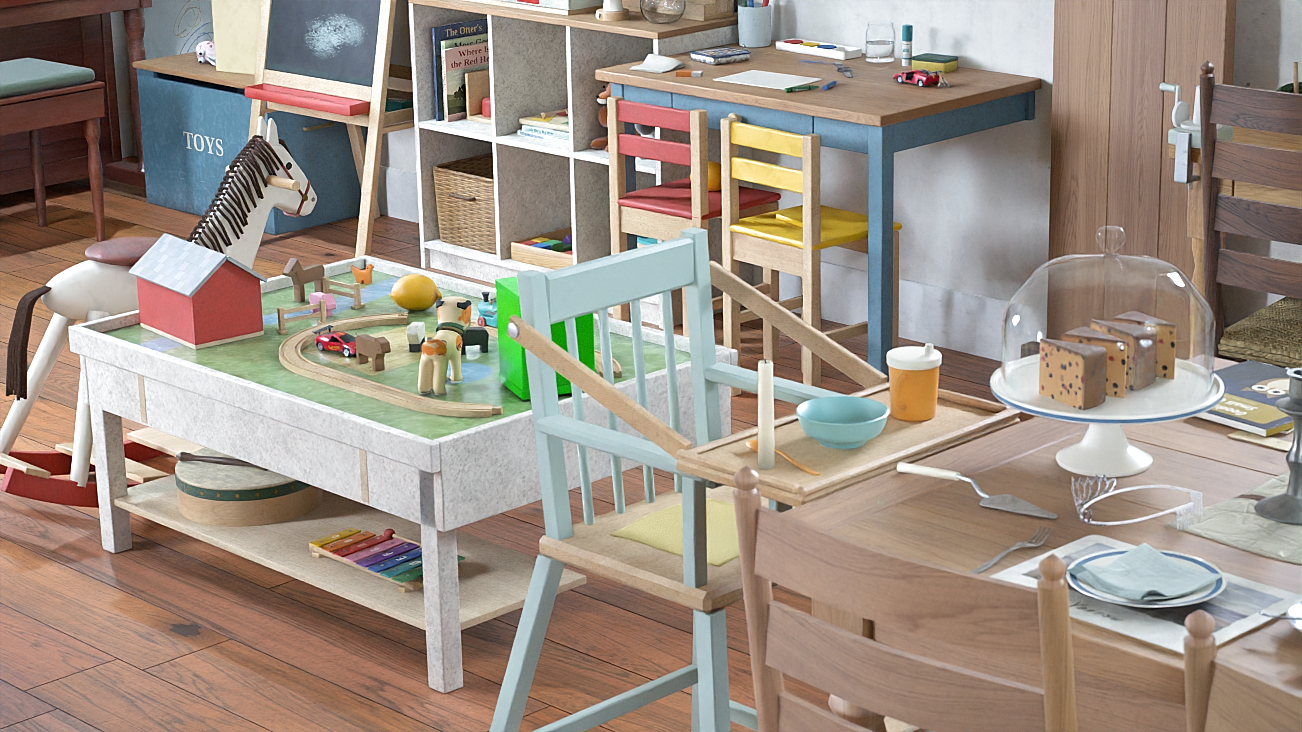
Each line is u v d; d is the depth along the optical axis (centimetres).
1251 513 303.3
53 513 538.4
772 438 324.1
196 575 502.7
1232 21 553.0
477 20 717.3
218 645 469.0
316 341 492.2
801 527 252.4
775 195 622.1
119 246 534.8
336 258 739.4
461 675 447.9
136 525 530.4
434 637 444.4
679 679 393.9
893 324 597.1
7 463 517.4
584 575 466.9
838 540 248.3
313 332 492.5
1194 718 221.9
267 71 741.7
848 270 659.0
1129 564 284.3
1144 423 307.0
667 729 430.5
